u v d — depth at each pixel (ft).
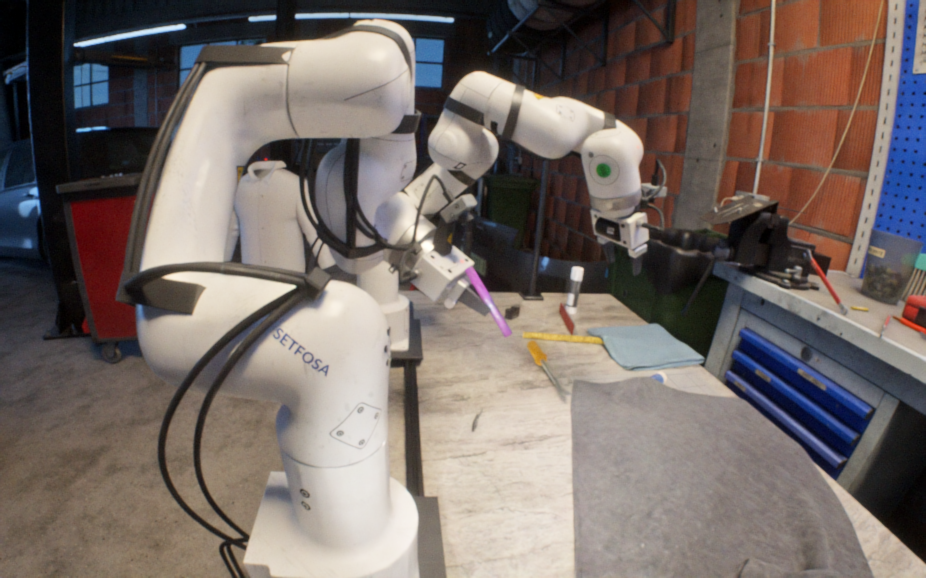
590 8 8.467
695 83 5.923
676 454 1.678
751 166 4.992
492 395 2.189
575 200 11.532
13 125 15.968
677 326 4.016
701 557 1.122
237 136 0.851
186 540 3.093
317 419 0.709
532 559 1.198
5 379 4.700
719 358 3.190
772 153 4.555
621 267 4.766
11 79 5.495
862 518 1.144
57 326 6.675
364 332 0.718
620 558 1.170
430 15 16.076
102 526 2.933
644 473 1.569
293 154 21.071
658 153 7.390
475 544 1.258
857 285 2.903
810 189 3.977
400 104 0.909
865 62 2.878
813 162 3.880
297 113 0.858
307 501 0.800
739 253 2.681
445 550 1.228
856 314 2.026
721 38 5.083
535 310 3.461
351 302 0.725
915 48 2.206
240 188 7.307
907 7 2.166
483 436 1.847
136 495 3.438
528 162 15.848
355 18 18.826
